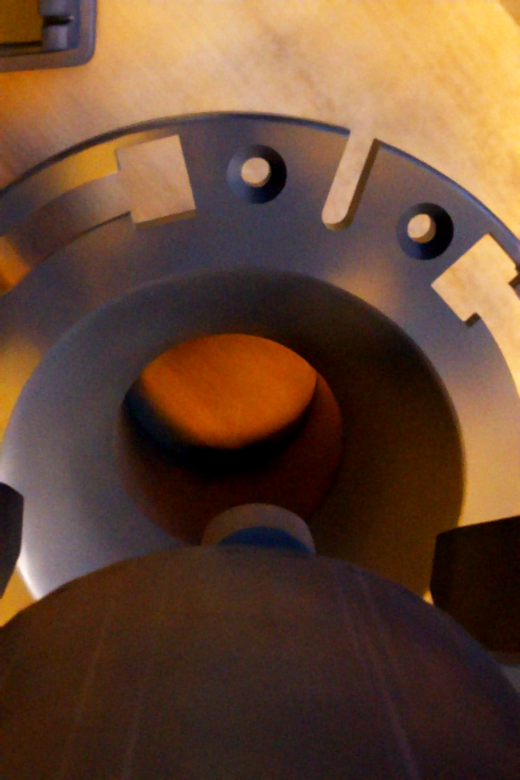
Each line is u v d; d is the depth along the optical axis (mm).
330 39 321
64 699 62
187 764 51
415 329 250
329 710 58
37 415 257
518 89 329
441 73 326
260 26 318
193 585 78
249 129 234
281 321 265
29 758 55
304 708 58
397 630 75
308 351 279
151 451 345
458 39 323
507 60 326
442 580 182
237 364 351
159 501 316
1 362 247
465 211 242
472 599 167
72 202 331
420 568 274
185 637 68
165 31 317
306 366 353
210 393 354
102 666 65
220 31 318
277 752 52
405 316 249
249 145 235
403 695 63
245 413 357
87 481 281
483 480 264
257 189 241
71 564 275
